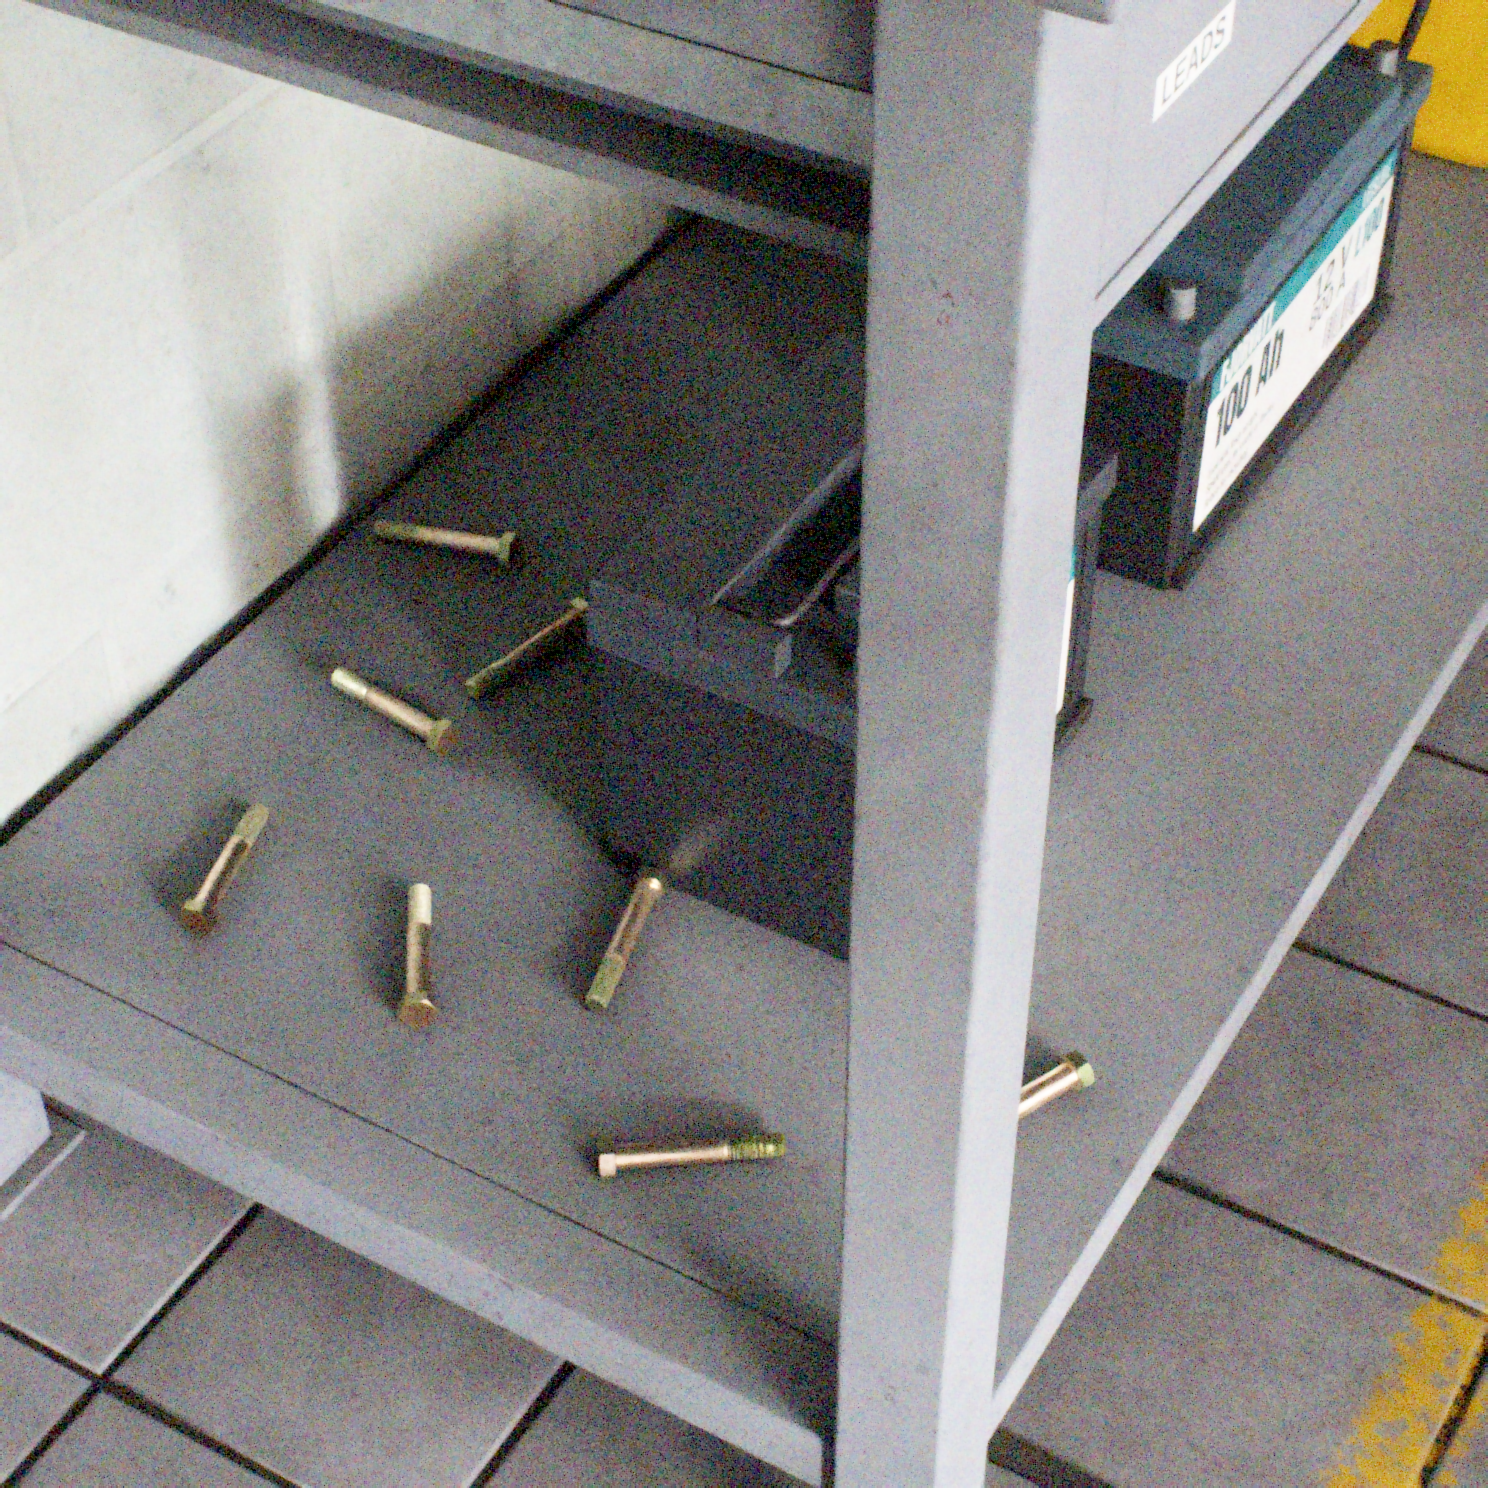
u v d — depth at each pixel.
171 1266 1.441
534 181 1.708
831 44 0.739
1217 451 1.578
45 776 1.483
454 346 1.695
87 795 1.471
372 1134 1.300
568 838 1.445
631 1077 1.325
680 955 1.383
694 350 1.770
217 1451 1.361
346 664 1.548
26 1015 1.357
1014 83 0.704
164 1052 1.339
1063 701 1.485
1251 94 0.860
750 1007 1.357
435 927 1.398
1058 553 0.844
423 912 1.390
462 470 1.679
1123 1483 1.343
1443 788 1.700
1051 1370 1.390
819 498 1.356
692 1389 1.209
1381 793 1.500
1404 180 1.740
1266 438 1.664
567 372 1.753
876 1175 1.027
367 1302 1.424
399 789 1.473
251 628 1.571
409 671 1.543
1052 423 0.797
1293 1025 1.558
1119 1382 1.385
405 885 1.420
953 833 0.889
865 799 0.902
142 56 1.346
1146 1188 1.474
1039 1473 1.348
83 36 1.305
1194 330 1.481
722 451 1.375
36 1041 1.344
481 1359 1.398
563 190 1.743
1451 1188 1.473
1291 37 0.876
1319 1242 1.449
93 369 1.399
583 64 0.856
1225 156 0.860
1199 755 1.488
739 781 1.335
